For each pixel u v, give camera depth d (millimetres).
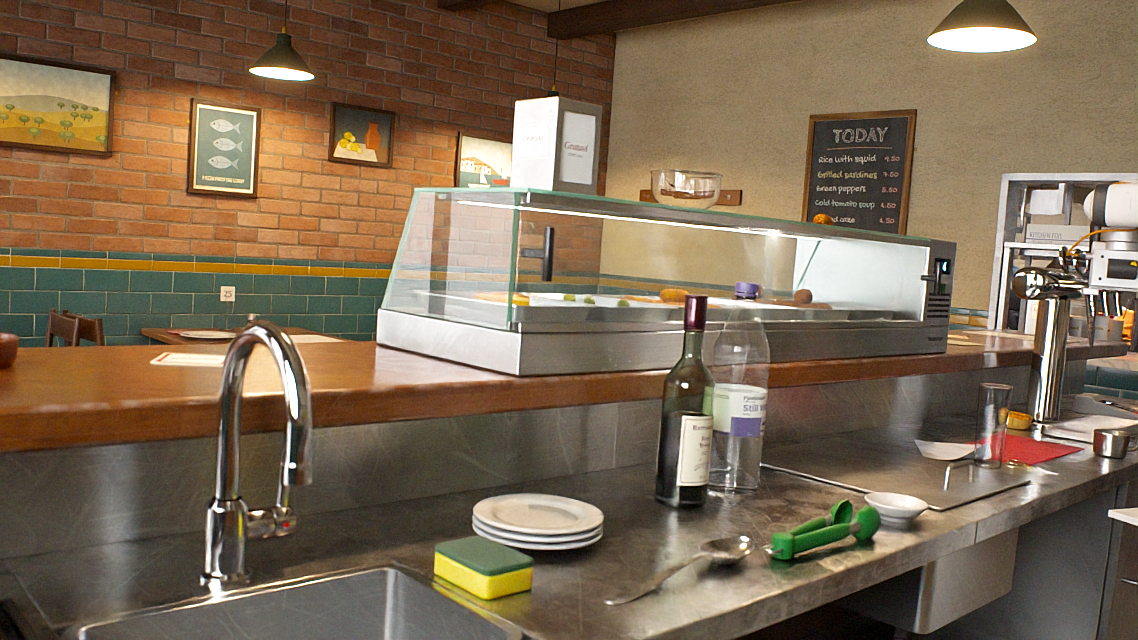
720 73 5552
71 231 4074
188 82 4351
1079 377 3009
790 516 1316
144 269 4307
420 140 5251
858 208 4879
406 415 1114
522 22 5652
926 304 1993
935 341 2040
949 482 1566
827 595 1079
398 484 1256
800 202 5151
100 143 4107
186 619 860
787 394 1858
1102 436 1915
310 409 814
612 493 1379
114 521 1008
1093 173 4029
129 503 1017
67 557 954
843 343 1779
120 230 4217
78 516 982
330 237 4940
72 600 847
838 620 2104
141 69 4199
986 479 1607
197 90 4386
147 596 873
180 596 880
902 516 1304
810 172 5080
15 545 941
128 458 1012
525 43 5681
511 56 5623
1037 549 2016
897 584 1443
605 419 1514
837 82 4973
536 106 1382
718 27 5560
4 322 3928
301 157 4783
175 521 1054
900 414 2189
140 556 976
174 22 4275
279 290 4776
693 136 5708
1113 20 3957
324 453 1176
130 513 1019
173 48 4286
